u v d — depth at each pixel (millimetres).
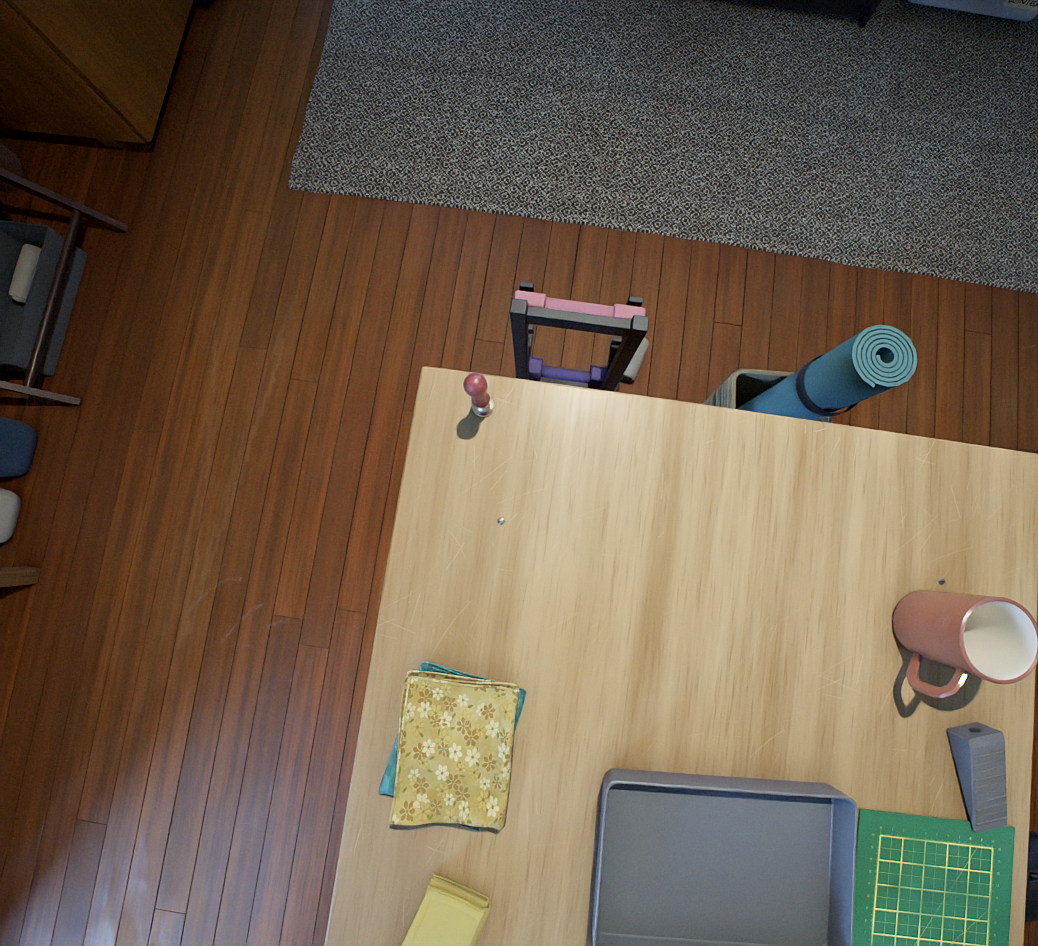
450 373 551
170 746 1195
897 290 1355
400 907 484
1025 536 534
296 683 1217
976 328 1344
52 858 1161
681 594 524
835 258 1360
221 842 1169
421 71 1421
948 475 542
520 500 535
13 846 1163
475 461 539
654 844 490
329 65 1422
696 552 529
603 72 1425
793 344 1333
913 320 1345
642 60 1432
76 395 1300
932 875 489
